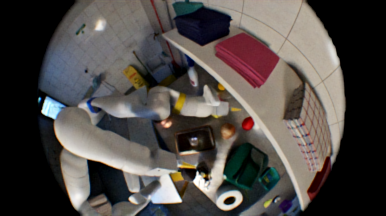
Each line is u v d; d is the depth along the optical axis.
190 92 0.677
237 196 0.307
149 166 0.160
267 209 0.251
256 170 0.300
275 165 0.393
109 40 0.884
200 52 0.246
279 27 0.136
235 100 0.610
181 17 0.211
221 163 0.486
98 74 1.136
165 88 0.269
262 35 0.221
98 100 0.206
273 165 0.399
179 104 0.269
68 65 0.490
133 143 0.163
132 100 0.230
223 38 0.262
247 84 0.193
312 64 0.095
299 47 0.114
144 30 1.178
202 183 0.454
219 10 0.276
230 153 0.500
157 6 0.579
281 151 0.127
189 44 0.267
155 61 1.857
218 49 0.197
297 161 0.100
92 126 0.089
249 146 0.399
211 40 0.255
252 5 0.149
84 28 0.384
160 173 0.189
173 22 0.655
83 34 0.438
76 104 0.995
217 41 0.258
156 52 1.734
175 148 0.558
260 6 0.129
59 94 0.502
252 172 0.296
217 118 0.588
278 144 0.134
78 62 0.650
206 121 0.591
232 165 0.380
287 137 0.133
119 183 1.194
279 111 0.158
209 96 0.291
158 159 0.172
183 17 0.207
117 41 1.005
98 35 0.670
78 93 0.942
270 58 0.161
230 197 0.360
